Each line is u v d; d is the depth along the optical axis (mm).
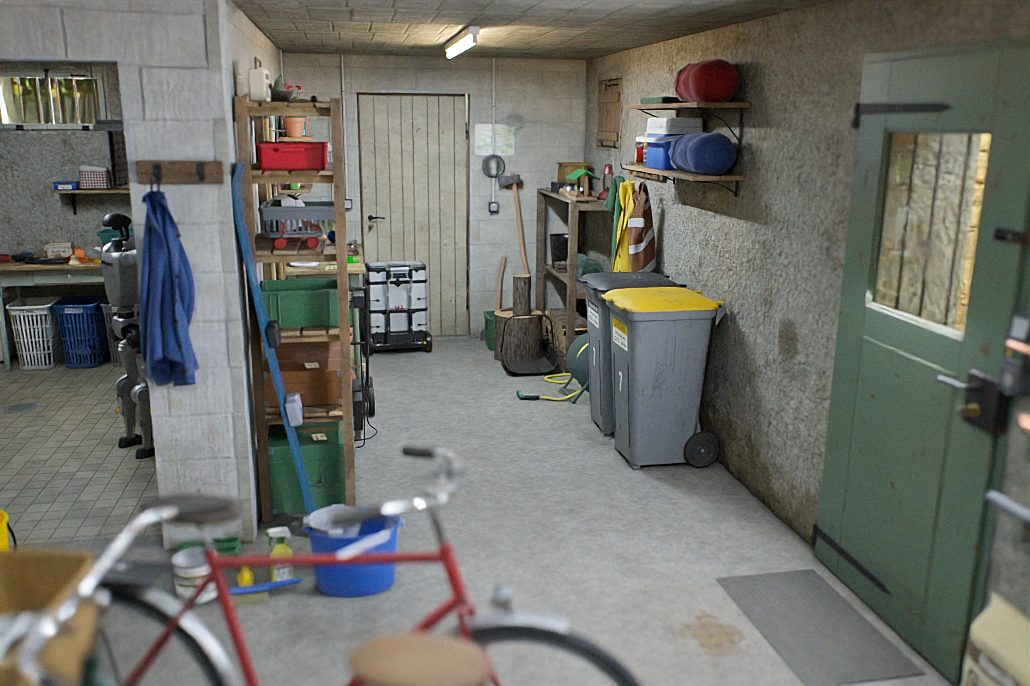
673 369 4666
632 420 4735
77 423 5447
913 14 3109
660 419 4740
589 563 3791
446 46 5823
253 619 3341
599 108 6969
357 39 5617
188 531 3874
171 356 3492
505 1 3742
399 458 4940
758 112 4290
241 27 4167
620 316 4741
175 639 3208
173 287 3451
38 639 1470
